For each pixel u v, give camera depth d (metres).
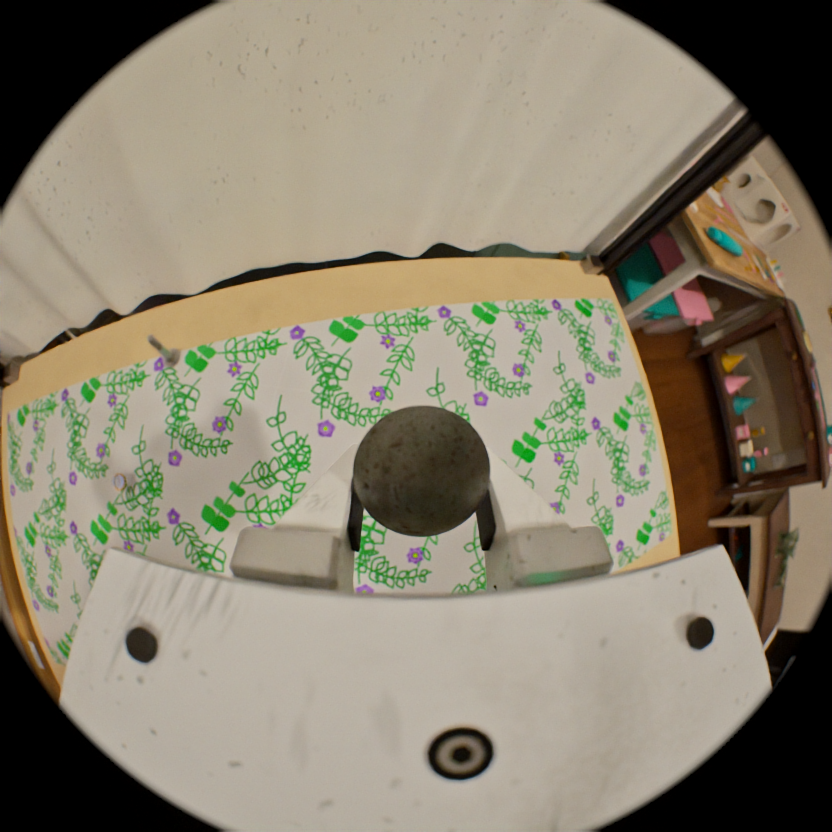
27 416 0.281
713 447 1.454
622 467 0.444
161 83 0.107
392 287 0.434
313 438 0.372
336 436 0.378
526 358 0.446
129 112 0.112
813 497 0.809
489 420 0.416
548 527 0.070
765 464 1.202
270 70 0.147
